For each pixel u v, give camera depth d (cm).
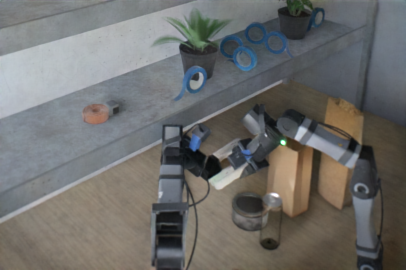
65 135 155.5
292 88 272.7
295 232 174.5
